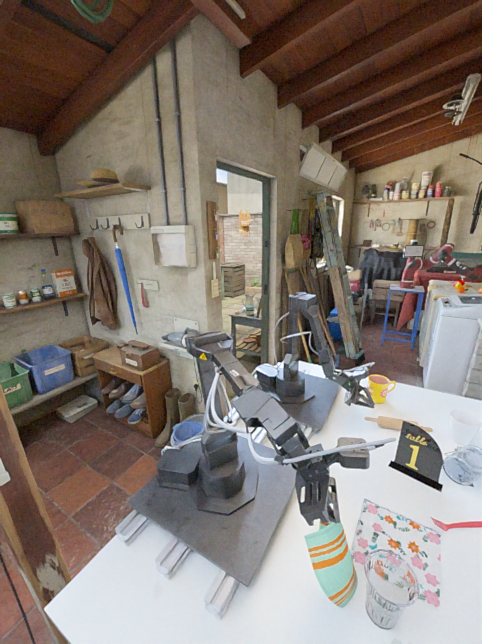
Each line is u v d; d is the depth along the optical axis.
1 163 2.012
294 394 1.188
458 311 2.399
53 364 2.206
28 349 2.363
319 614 0.549
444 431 1.045
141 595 0.585
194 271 1.866
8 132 2.015
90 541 1.496
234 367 0.600
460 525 0.702
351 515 0.746
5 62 1.468
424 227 4.948
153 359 2.131
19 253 2.201
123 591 0.592
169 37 1.400
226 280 6.844
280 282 2.938
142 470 1.954
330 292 4.735
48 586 0.872
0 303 2.144
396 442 0.999
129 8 1.341
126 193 1.988
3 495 0.727
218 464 0.757
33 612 1.200
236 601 0.573
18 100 1.765
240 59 1.782
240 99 1.862
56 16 1.305
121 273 2.162
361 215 5.455
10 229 1.971
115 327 2.445
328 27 1.735
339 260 3.470
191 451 0.848
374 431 1.057
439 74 2.563
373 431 1.057
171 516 0.707
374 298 4.690
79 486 1.832
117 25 1.415
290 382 1.172
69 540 1.501
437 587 0.582
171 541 0.654
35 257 2.303
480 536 0.680
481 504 0.761
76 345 2.724
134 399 2.244
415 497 0.790
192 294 1.935
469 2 1.579
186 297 1.973
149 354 2.088
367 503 0.775
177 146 1.630
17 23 1.278
